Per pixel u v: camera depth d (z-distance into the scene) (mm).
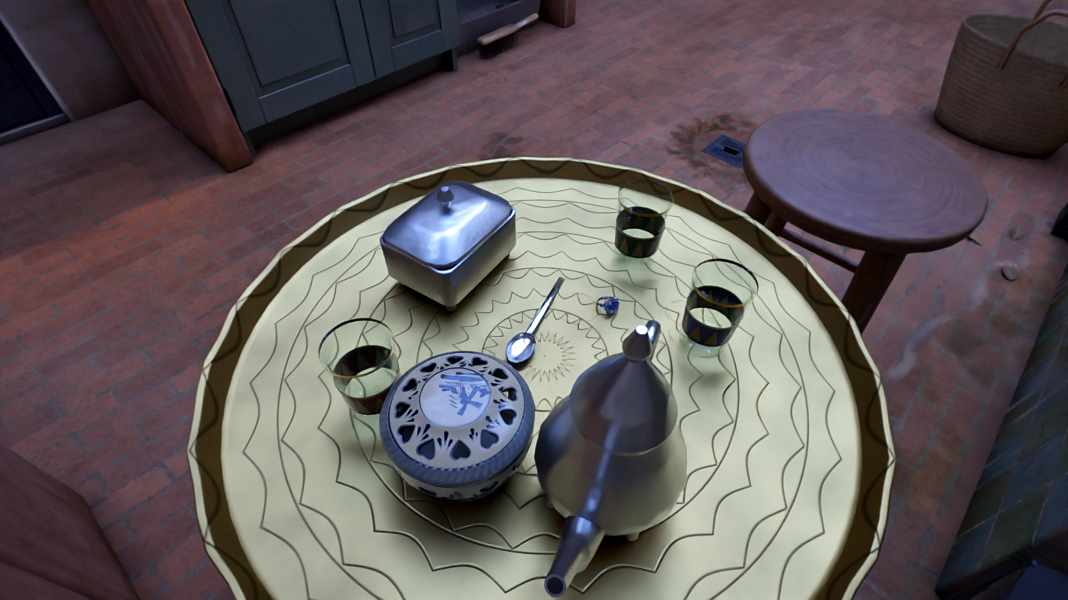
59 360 991
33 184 1329
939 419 951
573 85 1722
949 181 695
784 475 445
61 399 938
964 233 634
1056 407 788
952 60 1510
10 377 965
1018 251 1247
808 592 387
